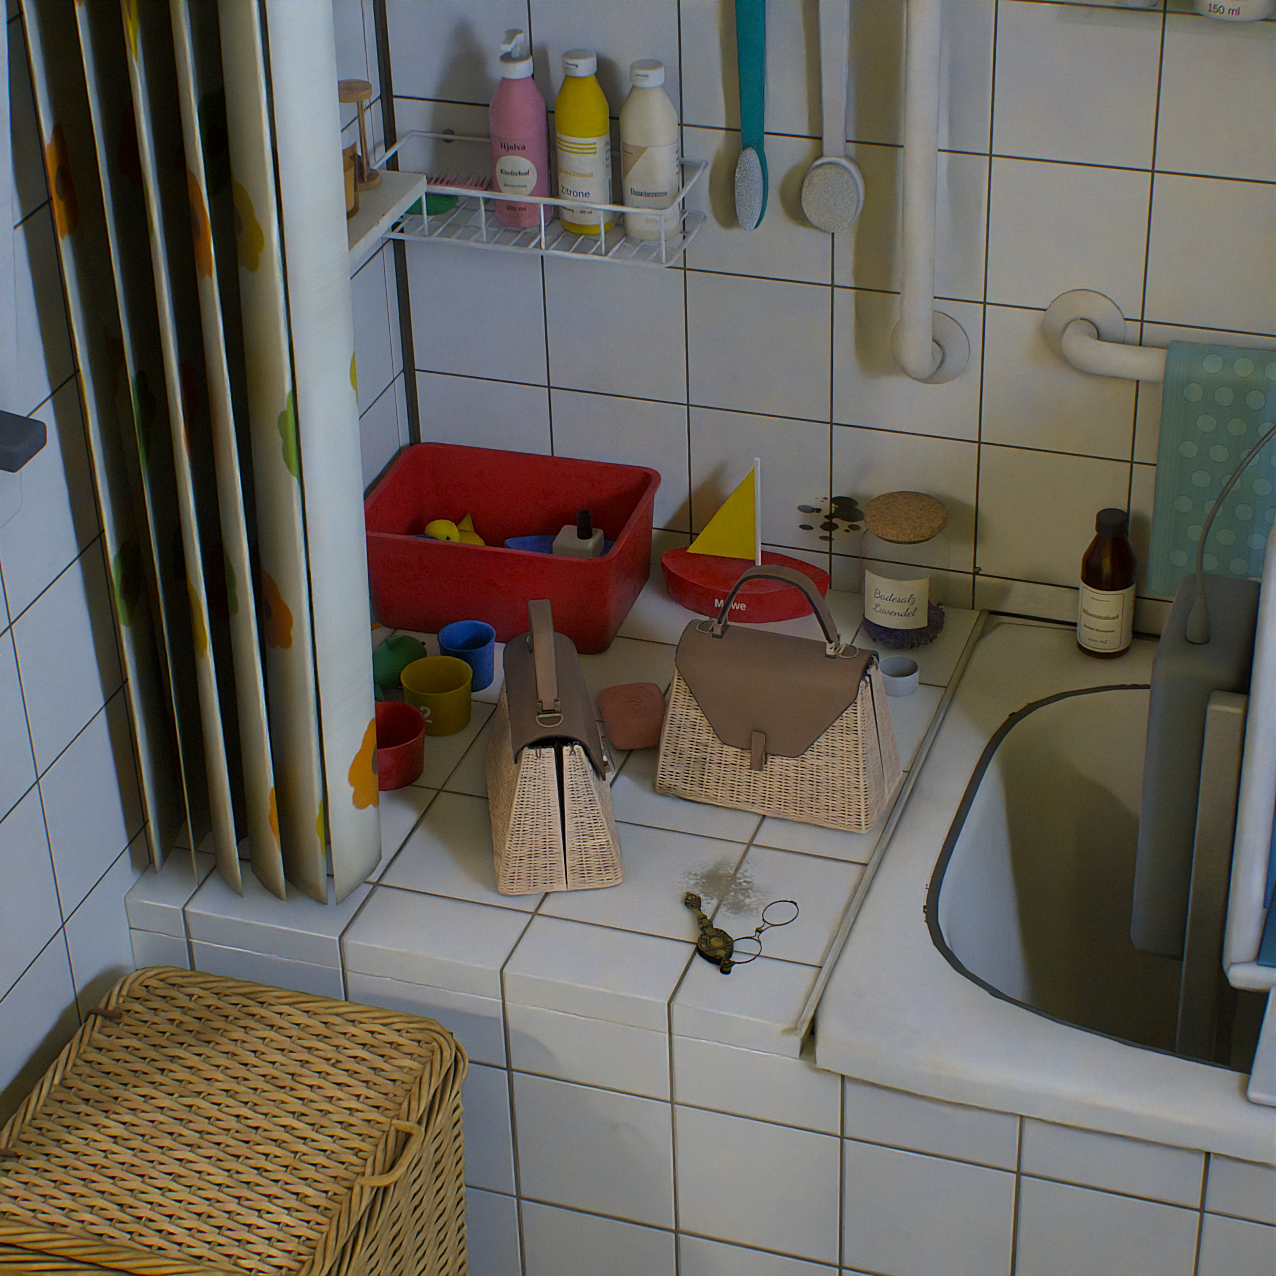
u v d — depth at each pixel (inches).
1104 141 101.63
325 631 91.17
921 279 103.53
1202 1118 87.78
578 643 111.23
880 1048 90.95
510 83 104.64
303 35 81.95
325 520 89.47
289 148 82.85
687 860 99.92
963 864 100.23
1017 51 100.93
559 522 116.88
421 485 117.61
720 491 114.79
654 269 110.41
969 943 100.49
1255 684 87.32
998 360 107.59
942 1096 90.66
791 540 114.91
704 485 114.89
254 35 79.39
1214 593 95.29
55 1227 86.12
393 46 109.02
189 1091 91.13
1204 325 104.09
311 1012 94.42
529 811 96.58
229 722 96.69
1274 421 101.55
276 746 94.54
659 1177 97.71
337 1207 86.49
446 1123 92.83
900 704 107.98
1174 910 97.06
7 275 81.15
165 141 84.39
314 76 82.90
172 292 86.09
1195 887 94.83
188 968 99.93
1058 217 103.75
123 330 85.59
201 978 95.80
